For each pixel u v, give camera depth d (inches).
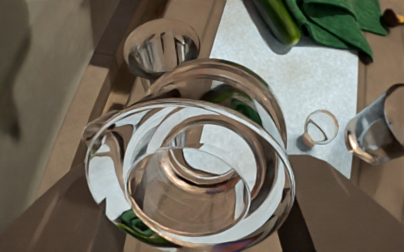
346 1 17.69
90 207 3.43
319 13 17.94
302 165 4.09
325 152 15.94
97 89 35.89
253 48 17.60
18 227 3.08
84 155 36.41
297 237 3.42
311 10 17.90
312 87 17.12
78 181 3.86
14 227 3.08
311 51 17.93
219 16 18.36
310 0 16.96
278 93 16.80
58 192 3.66
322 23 17.92
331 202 3.41
